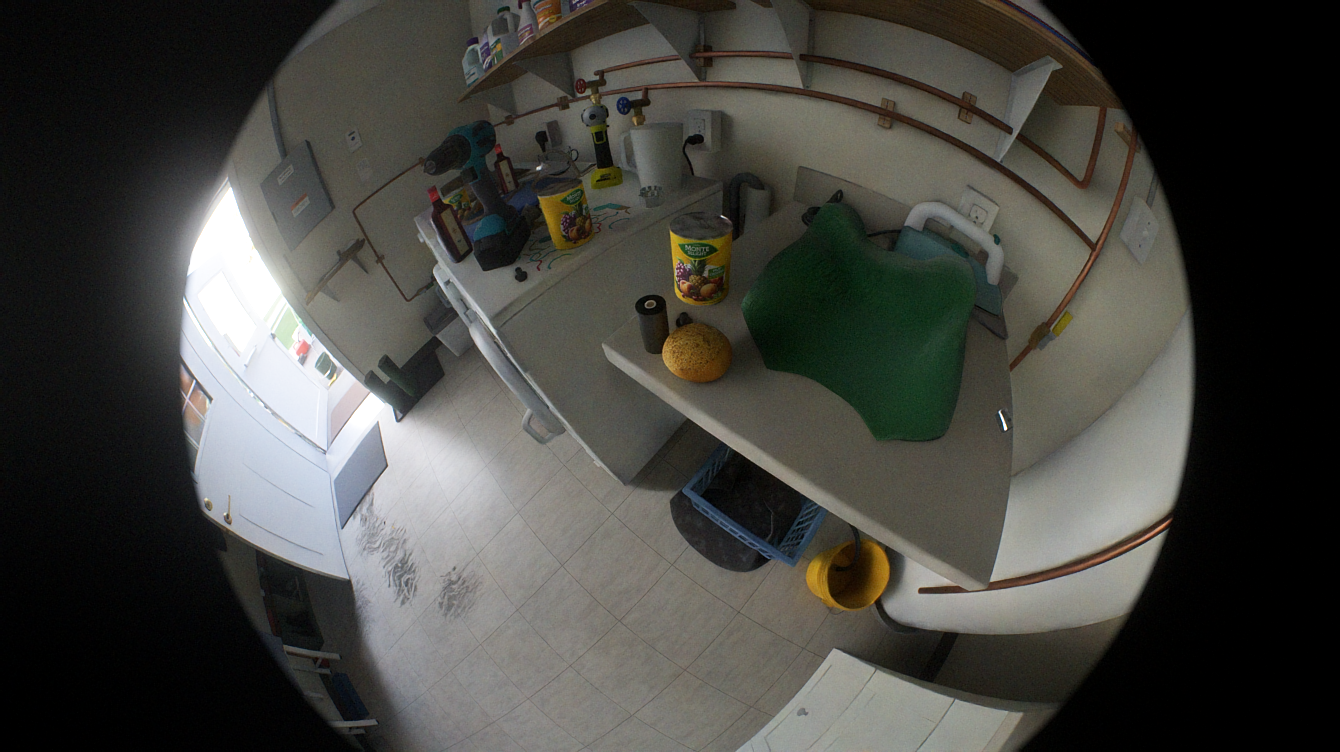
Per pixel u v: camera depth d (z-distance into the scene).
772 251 0.466
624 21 0.365
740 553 0.926
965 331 0.257
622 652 0.702
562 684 0.586
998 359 0.312
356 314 0.988
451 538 0.911
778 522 0.960
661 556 0.937
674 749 0.416
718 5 0.287
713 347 0.300
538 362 0.469
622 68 0.529
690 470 1.139
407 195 0.969
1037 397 0.394
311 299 0.582
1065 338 0.274
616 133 0.785
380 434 1.199
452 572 0.813
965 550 0.172
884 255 0.344
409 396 1.379
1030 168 0.182
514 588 0.821
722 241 0.314
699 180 0.618
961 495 0.209
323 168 0.394
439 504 1.001
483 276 0.425
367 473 1.027
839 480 0.242
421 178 0.986
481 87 0.642
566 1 0.292
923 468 0.236
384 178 0.783
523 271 0.402
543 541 0.956
